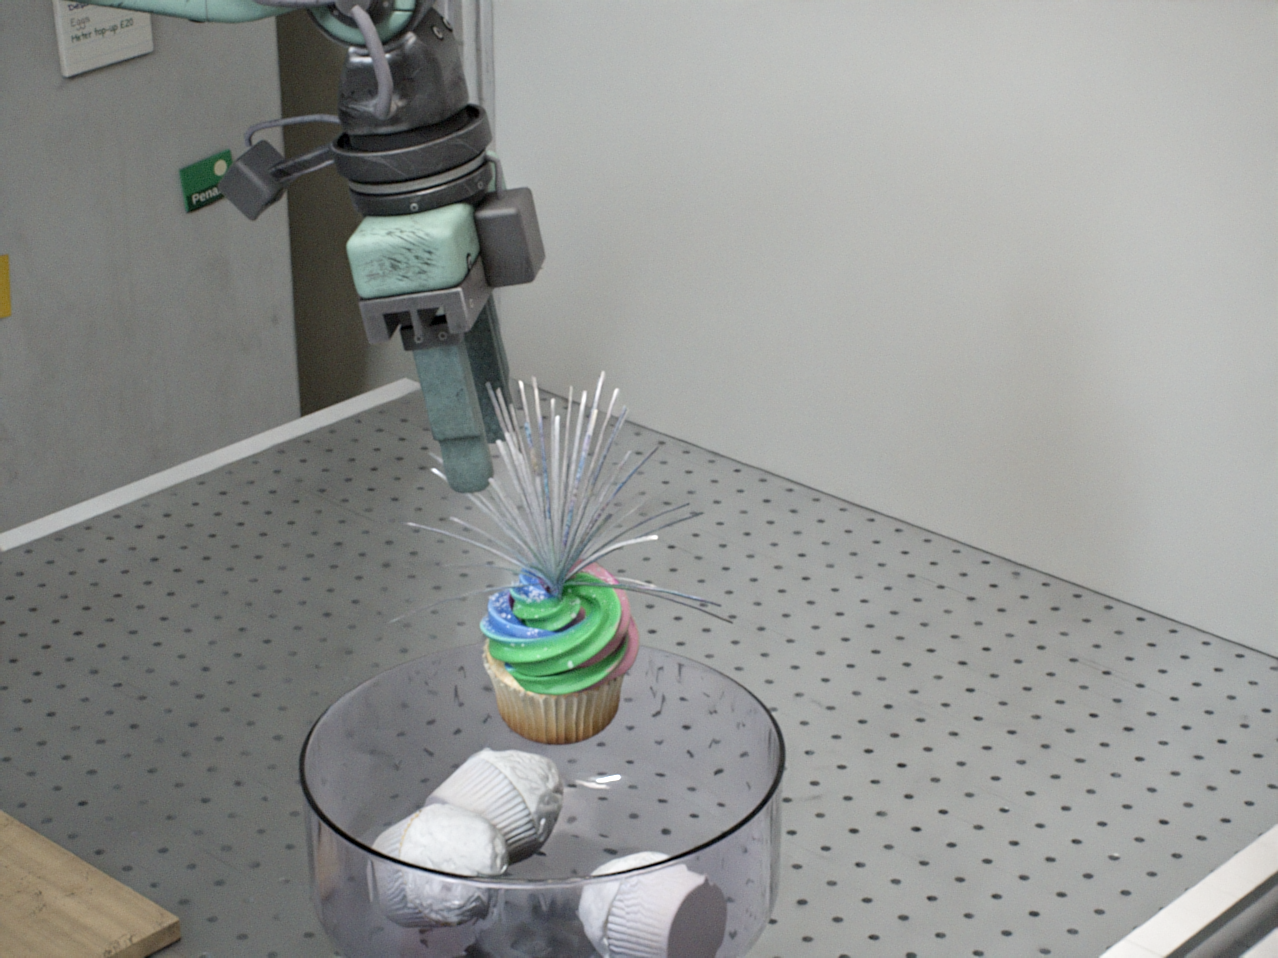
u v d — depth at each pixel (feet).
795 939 4.820
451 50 3.911
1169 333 5.676
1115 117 5.600
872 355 6.262
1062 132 5.703
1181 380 5.692
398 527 6.349
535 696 4.212
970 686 5.645
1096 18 5.557
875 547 6.237
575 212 6.793
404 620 5.927
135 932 4.763
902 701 5.590
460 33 6.731
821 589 6.048
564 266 6.883
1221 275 5.543
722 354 6.594
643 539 4.008
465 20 6.711
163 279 8.759
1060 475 5.993
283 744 5.448
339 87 3.858
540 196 6.863
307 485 6.563
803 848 5.089
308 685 5.667
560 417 6.925
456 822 4.448
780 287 6.394
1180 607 5.879
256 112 8.846
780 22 6.140
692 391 6.706
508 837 4.613
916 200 6.030
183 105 8.619
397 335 10.019
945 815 5.190
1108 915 4.882
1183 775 5.318
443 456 4.037
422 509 6.442
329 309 10.250
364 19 3.748
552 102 6.727
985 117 5.828
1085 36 5.589
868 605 5.977
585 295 6.863
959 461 6.181
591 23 6.550
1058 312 5.857
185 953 4.793
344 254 10.085
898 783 5.297
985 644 5.810
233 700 5.612
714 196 6.449
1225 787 5.276
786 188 6.284
